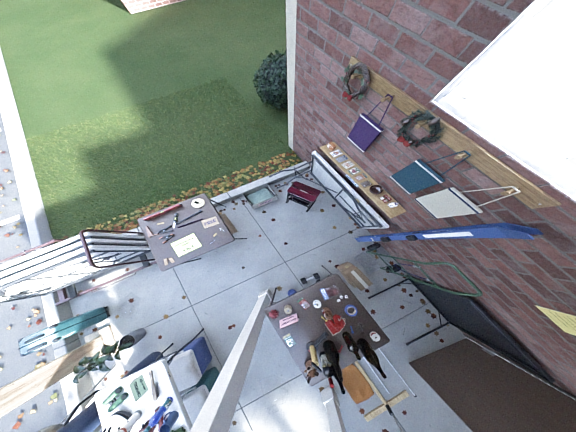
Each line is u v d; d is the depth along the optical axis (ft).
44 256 4.898
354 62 3.258
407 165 3.806
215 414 2.154
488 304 4.432
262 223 8.157
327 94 4.492
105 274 7.521
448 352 6.148
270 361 6.382
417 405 5.898
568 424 3.691
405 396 5.938
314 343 4.641
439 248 4.645
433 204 3.658
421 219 4.514
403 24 2.374
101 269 6.746
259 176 9.055
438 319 6.726
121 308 7.064
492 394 4.598
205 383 5.615
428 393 5.997
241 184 8.917
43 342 5.285
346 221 8.113
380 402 5.941
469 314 5.160
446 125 2.659
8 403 4.311
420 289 7.047
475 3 1.798
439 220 4.031
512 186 2.378
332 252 7.651
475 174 2.802
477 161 2.619
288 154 9.448
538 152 2.142
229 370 2.913
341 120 4.677
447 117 2.632
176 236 5.732
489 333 4.925
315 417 5.845
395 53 2.666
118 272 7.538
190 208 6.058
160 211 6.041
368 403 5.939
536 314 3.486
